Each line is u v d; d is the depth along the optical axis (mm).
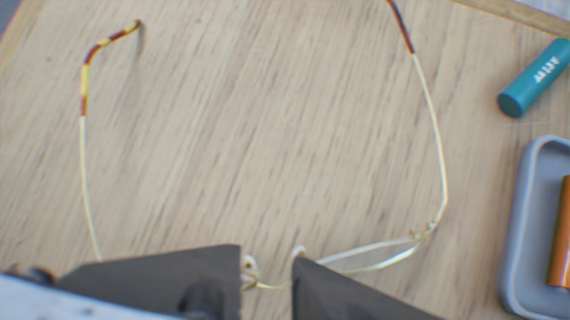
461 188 159
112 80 181
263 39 181
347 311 76
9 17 1098
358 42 178
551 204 151
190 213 163
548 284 136
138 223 163
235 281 79
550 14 177
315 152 166
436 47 175
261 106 173
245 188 164
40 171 172
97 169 170
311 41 180
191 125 173
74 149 173
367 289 93
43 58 187
